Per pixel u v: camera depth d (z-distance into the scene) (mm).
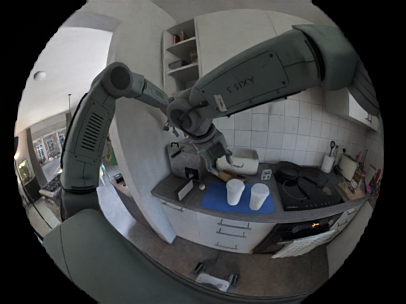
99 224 56
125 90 196
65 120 1735
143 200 597
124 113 454
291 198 414
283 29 195
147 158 642
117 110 411
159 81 650
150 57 508
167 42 533
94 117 136
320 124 508
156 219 699
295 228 291
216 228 576
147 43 433
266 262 491
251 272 439
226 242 618
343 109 207
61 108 1196
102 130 160
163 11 361
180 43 491
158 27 436
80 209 83
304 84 61
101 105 148
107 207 1278
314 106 494
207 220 572
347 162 267
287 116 654
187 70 602
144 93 289
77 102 1680
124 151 479
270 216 365
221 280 302
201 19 349
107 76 133
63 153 87
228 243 616
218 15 300
